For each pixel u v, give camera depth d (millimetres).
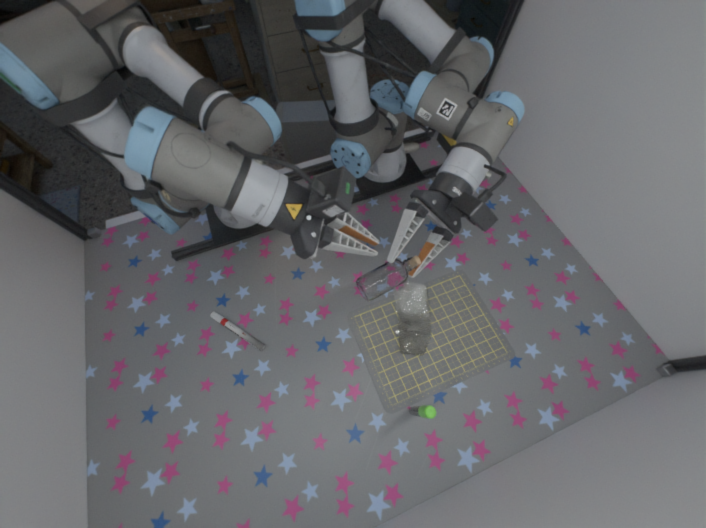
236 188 288
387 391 575
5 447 416
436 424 553
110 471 523
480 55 453
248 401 571
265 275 687
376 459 529
